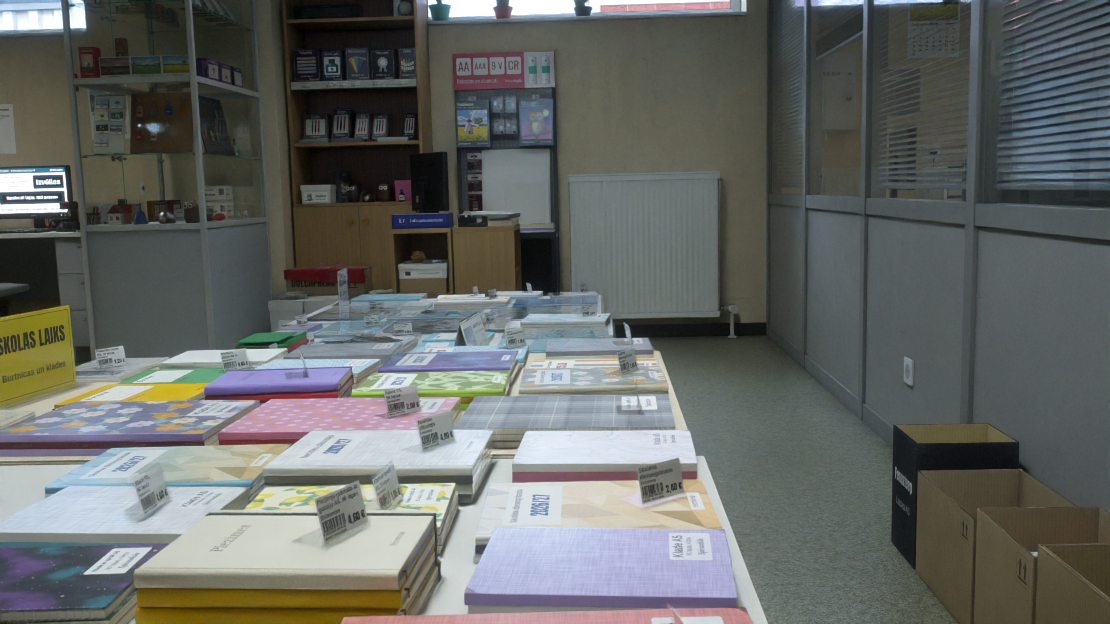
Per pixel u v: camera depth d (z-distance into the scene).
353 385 1.768
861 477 3.142
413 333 3.342
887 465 3.267
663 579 0.794
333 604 0.771
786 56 5.886
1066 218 2.142
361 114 5.855
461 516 1.081
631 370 1.661
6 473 1.293
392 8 5.908
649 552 0.853
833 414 3.996
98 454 1.354
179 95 4.766
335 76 5.686
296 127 5.762
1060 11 2.266
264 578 0.772
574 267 5.994
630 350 1.670
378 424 1.370
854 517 2.772
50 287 6.154
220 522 0.890
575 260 5.988
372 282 5.760
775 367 5.034
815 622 2.119
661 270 5.978
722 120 5.947
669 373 4.942
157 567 0.786
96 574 0.859
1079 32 2.183
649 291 5.994
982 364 2.660
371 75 5.686
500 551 0.863
